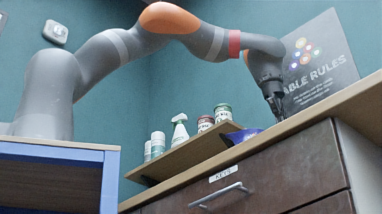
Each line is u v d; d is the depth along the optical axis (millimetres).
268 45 1673
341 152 965
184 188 1256
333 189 925
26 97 1272
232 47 1659
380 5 1826
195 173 1226
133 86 2749
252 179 1097
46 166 1129
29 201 1289
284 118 1648
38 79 1288
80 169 1144
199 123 2123
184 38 1614
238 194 1108
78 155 1052
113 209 986
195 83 2520
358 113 1019
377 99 980
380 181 1037
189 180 1238
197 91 2475
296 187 995
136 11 3150
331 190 928
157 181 2247
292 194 994
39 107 1248
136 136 2560
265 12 2357
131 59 1558
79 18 2707
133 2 3179
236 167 1152
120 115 2554
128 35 1526
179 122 2252
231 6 2603
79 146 1066
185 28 1590
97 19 2819
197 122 2151
